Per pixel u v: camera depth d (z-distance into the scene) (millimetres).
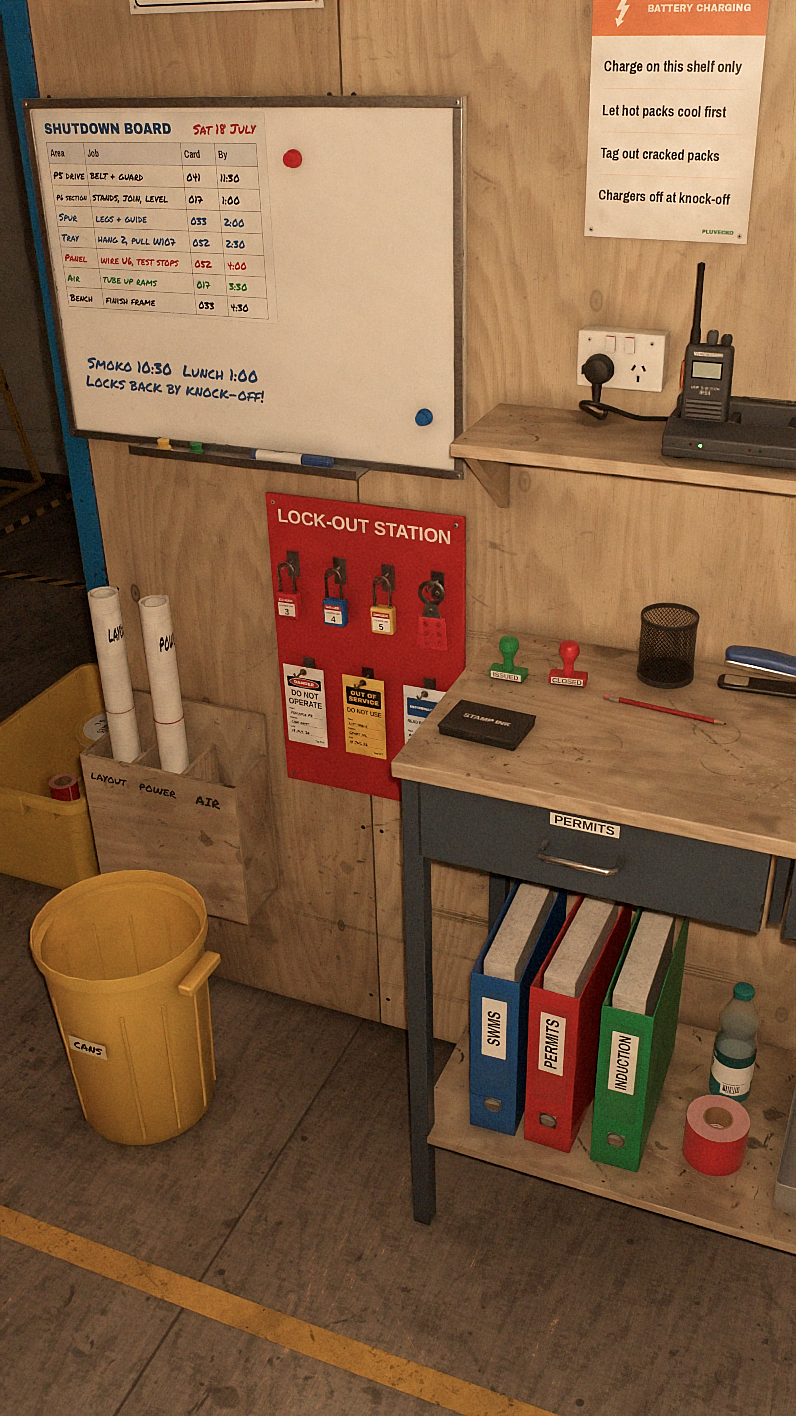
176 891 2263
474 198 1676
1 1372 1871
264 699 2225
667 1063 2068
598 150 1583
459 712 1711
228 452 1989
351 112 1671
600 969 1888
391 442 1878
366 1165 2205
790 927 1538
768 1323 1915
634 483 1776
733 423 1539
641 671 1829
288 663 2152
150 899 2289
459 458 1843
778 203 1534
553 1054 1860
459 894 2260
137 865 2364
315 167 1726
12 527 4968
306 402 1902
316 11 1640
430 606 1953
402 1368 1867
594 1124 1894
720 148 1527
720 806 1527
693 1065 2100
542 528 1864
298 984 2539
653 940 1917
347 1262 2032
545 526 1860
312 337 1848
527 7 1539
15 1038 2495
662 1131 1979
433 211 1691
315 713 2151
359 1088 2363
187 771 2227
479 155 1647
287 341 1867
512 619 1955
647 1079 1813
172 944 2322
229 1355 1892
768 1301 1949
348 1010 2518
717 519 1753
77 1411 1816
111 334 1980
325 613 2029
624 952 1888
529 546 1886
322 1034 2490
